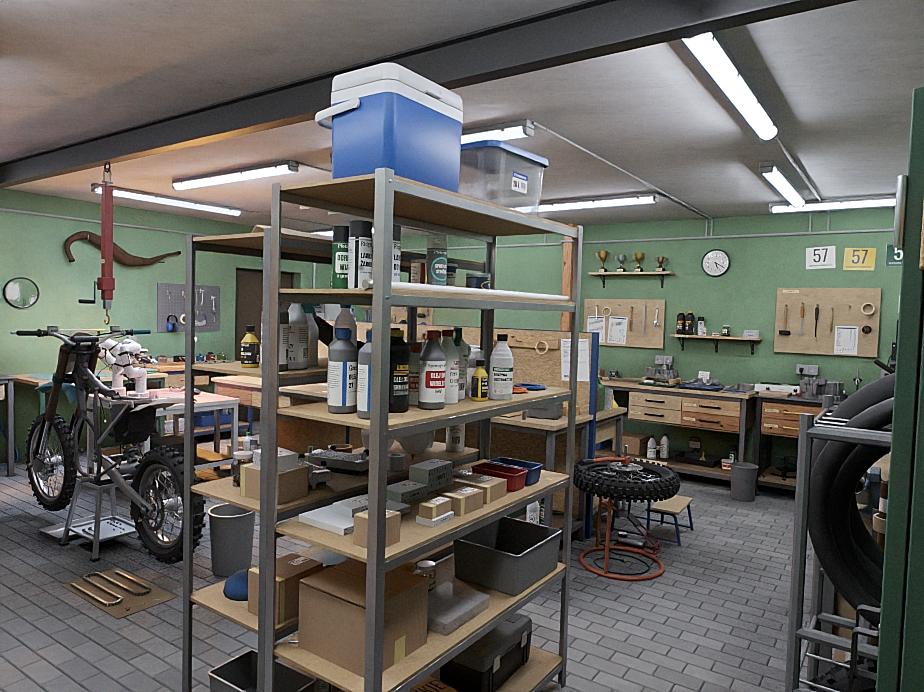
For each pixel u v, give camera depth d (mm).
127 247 6932
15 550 3973
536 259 7660
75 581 3547
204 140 3390
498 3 2126
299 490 2083
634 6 2031
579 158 4192
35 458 4390
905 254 627
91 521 4192
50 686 2583
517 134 3429
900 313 631
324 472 2227
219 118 3302
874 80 2703
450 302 1891
